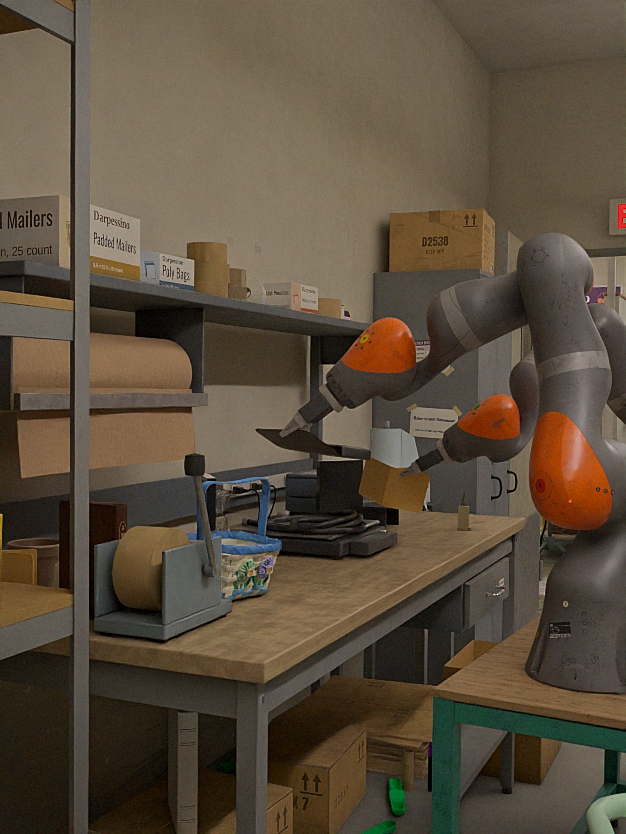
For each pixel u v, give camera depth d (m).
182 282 2.210
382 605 1.953
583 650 1.751
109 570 1.656
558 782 3.299
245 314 2.492
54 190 2.212
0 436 2.068
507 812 3.061
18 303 1.351
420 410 4.015
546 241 1.833
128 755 2.523
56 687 1.671
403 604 2.168
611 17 4.953
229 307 2.307
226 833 1.881
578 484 1.736
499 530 2.903
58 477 2.244
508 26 5.087
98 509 1.719
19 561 1.783
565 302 1.815
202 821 1.932
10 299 1.336
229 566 1.834
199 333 2.299
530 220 5.762
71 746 1.522
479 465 3.960
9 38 2.069
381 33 4.125
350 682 3.249
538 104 5.729
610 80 5.563
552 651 1.786
